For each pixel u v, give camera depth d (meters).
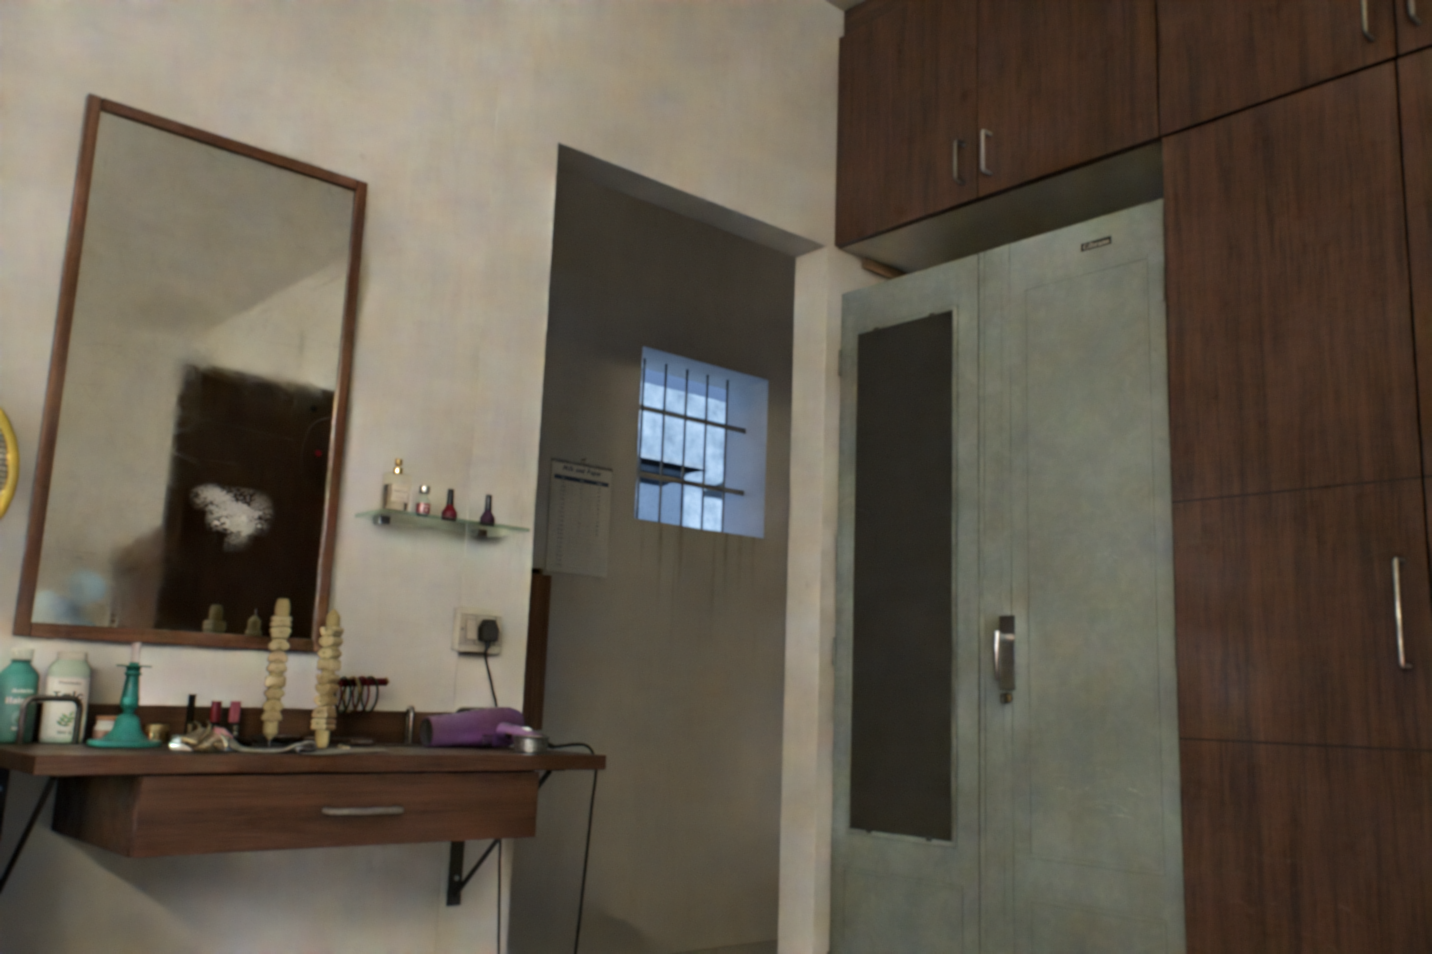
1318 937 2.166
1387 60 2.307
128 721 1.870
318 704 2.059
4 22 2.033
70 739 1.908
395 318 2.441
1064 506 2.696
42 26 2.071
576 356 4.115
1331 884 2.163
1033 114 2.891
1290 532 2.304
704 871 4.232
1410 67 2.268
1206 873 2.328
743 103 3.162
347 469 2.340
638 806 4.079
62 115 2.076
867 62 3.333
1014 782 2.689
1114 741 2.528
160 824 1.683
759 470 4.664
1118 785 2.507
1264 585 2.326
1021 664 2.719
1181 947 2.363
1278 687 2.279
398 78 2.506
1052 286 2.805
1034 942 2.597
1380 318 2.241
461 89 2.603
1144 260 2.637
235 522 2.174
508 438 2.583
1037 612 2.708
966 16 3.092
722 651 4.396
